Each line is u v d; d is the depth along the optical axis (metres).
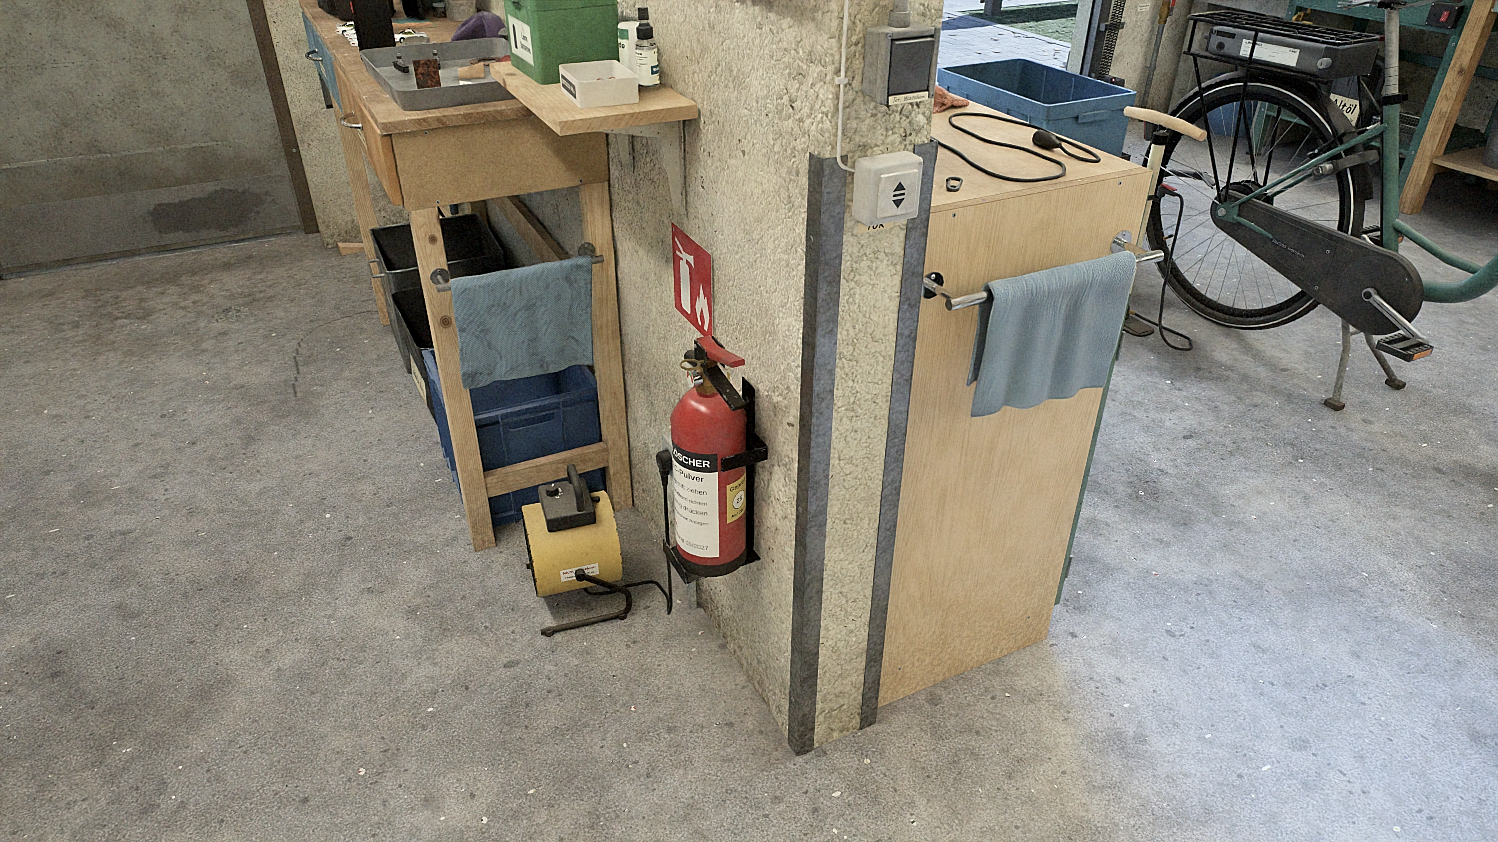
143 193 3.261
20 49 2.942
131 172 3.218
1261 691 1.751
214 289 3.132
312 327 2.916
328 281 3.190
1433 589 1.981
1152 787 1.580
